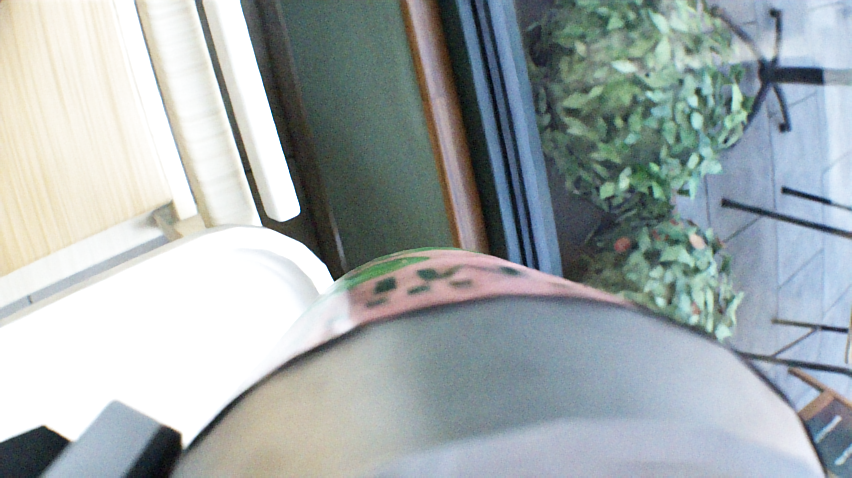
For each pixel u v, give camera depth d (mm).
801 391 2408
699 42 773
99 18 477
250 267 360
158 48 325
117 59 492
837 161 2279
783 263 2113
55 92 469
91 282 308
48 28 456
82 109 484
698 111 795
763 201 1970
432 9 698
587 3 767
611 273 933
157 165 527
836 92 2212
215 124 348
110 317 322
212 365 357
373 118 870
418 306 53
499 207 748
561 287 55
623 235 959
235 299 359
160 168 529
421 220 861
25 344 299
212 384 358
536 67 854
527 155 756
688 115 767
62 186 486
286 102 1084
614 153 791
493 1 699
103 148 499
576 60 796
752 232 1957
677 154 838
